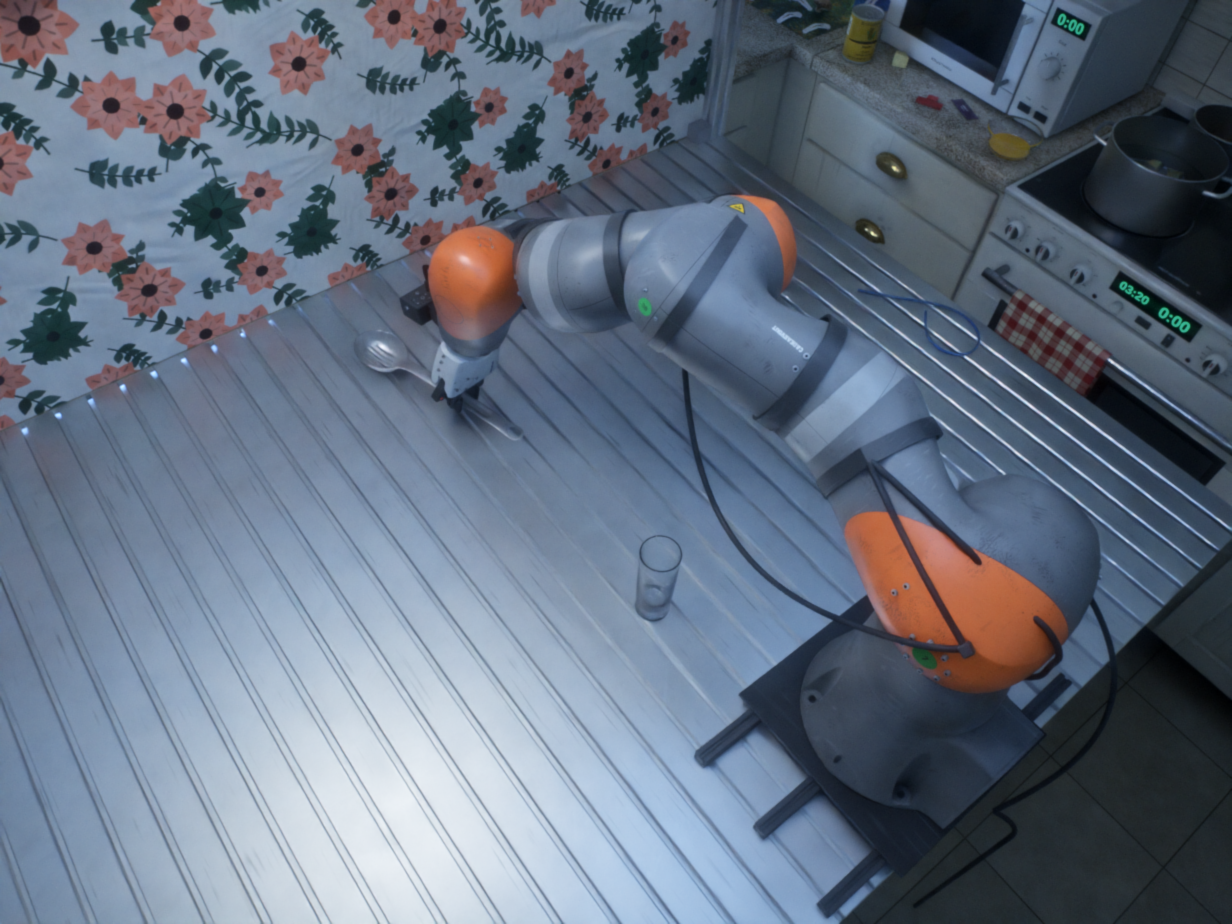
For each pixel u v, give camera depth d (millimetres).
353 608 1277
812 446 897
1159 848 1977
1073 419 1554
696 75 1904
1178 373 1776
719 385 914
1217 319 1676
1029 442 1518
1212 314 1684
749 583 1330
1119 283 1795
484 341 1272
